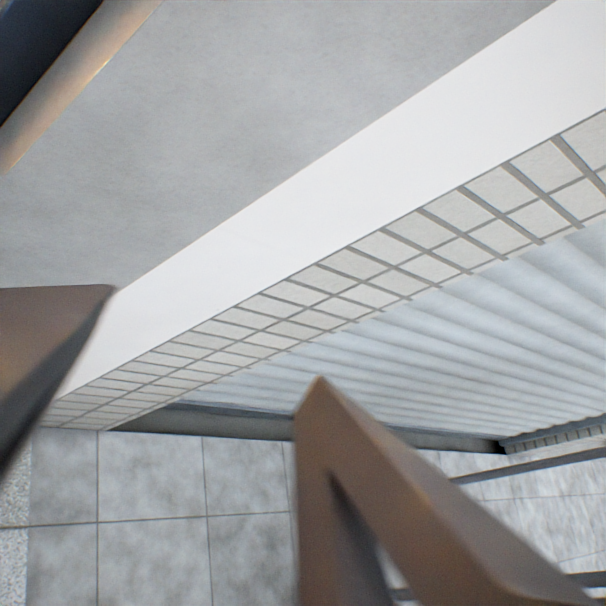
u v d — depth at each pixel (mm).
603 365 1751
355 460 91
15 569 1159
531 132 549
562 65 473
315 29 410
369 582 88
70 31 458
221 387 1452
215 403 1592
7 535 1169
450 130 531
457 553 67
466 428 2458
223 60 425
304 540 94
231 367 1078
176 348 952
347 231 675
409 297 879
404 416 2060
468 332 1312
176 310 815
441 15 413
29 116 498
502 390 1898
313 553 91
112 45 413
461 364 1561
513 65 466
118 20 415
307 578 90
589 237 935
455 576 66
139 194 560
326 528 90
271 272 746
